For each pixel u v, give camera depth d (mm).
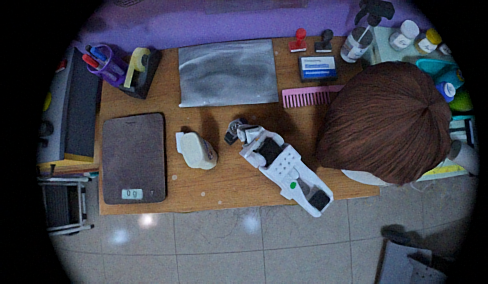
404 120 224
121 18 414
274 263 1262
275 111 530
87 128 533
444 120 229
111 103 536
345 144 284
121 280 1252
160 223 1288
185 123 528
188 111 531
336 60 542
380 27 510
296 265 1260
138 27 458
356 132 265
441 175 472
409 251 1139
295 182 308
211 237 1279
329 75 519
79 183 1212
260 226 1284
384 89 244
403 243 1139
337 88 530
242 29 520
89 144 539
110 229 1285
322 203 326
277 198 509
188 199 510
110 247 1273
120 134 507
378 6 348
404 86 237
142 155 501
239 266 1261
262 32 539
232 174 516
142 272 1258
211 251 1271
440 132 219
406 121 223
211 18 469
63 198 1074
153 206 509
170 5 409
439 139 223
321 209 325
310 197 358
